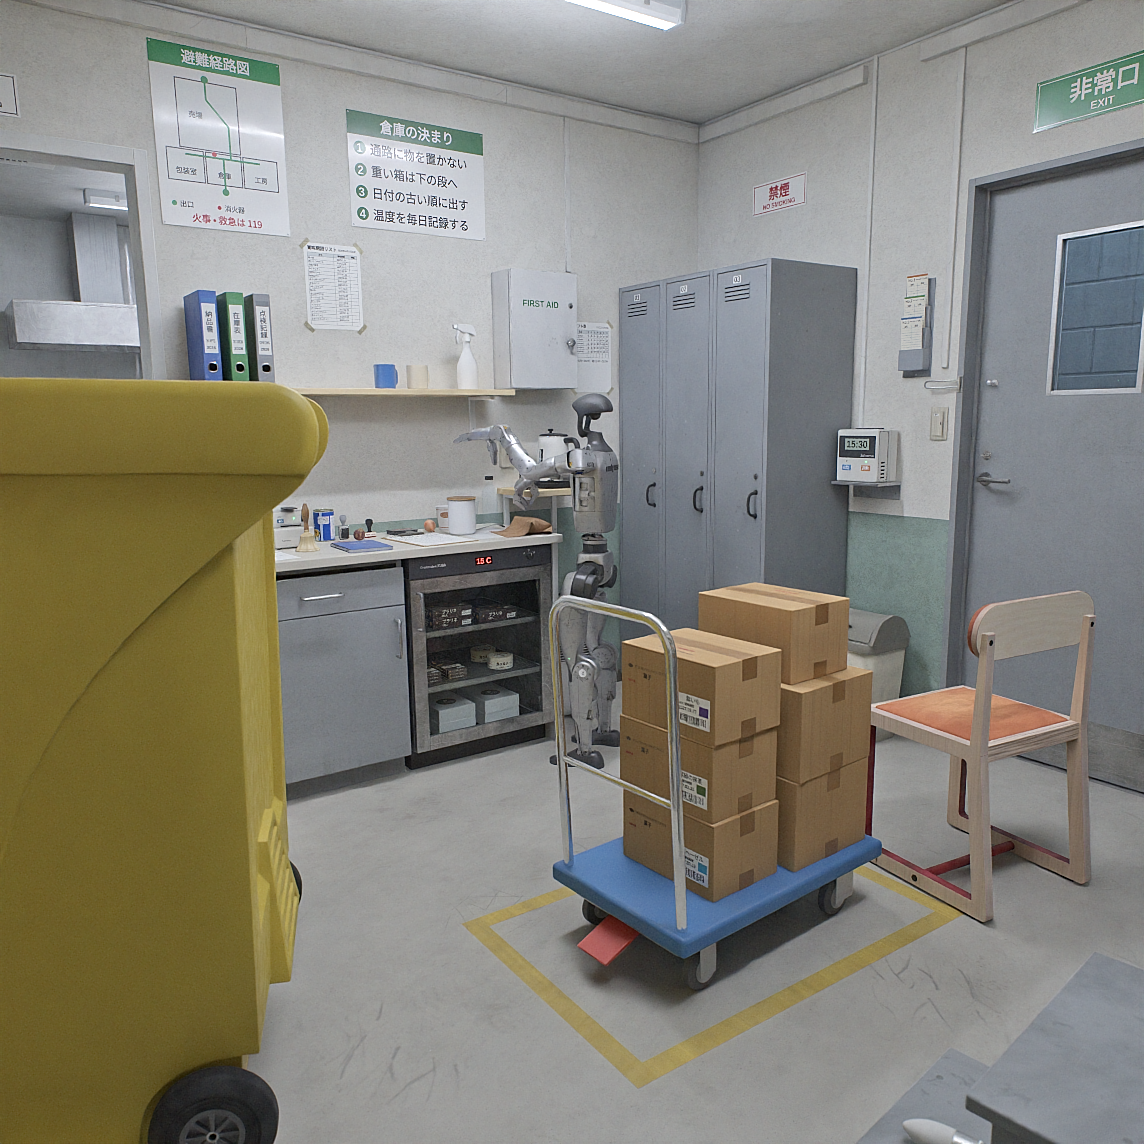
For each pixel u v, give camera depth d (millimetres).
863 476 3519
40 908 1411
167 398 1306
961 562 3424
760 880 2136
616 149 3977
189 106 3012
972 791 2249
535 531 3437
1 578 1309
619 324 4075
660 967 2101
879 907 2344
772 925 2267
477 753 3452
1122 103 2770
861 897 2393
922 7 3037
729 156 4082
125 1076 1483
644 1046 1839
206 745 1429
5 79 2727
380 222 3423
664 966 2104
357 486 3508
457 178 3574
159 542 1349
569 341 3755
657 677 2099
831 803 2226
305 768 3009
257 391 1334
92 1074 1470
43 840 1396
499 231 3709
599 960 2022
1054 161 2950
